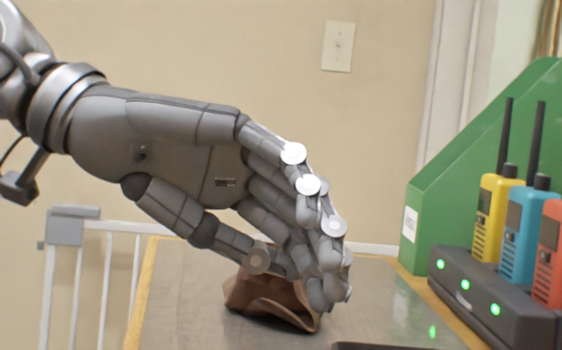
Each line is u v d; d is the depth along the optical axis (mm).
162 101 643
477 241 1047
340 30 2324
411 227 1186
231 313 889
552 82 1146
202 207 689
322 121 2349
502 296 848
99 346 2252
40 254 2327
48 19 2272
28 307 2338
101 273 2343
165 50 2301
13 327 2340
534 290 869
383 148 2367
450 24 2269
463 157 1147
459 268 973
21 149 2298
